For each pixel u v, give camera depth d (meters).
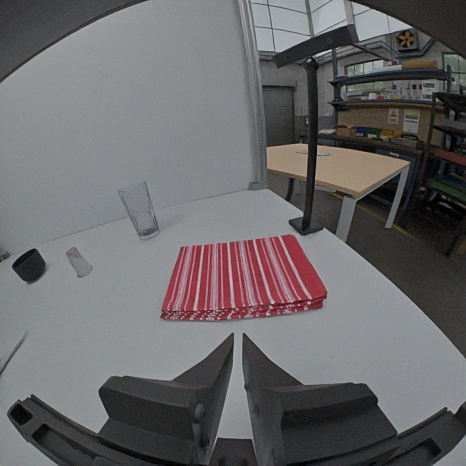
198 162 0.542
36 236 0.495
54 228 0.507
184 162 0.531
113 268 0.339
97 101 0.361
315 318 0.200
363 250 1.288
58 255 0.419
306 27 4.065
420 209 1.242
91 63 0.294
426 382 0.090
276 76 4.907
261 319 0.213
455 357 0.089
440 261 0.957
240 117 0.494
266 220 0.426
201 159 0.539
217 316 0.217
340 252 0.294
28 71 0.221
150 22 0.275
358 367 0.136
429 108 1.037
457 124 0.618
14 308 0.241
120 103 0.386
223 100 0.455
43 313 0.236
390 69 1.168
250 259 0.299
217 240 0.380
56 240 0.517
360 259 0.269
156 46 0.323
